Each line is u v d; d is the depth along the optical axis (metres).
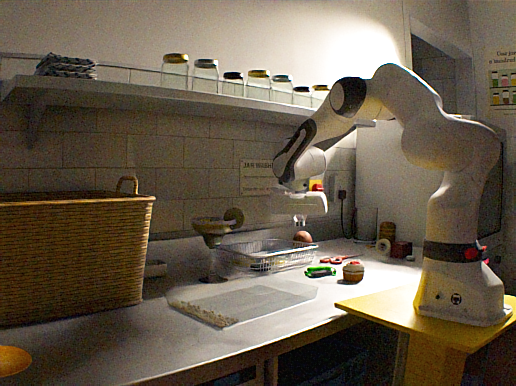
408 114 0.843
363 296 0.914
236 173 1.502
